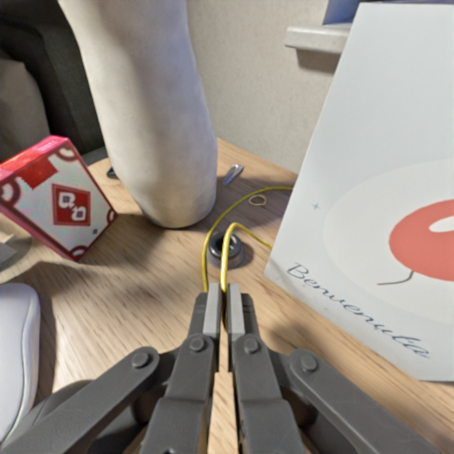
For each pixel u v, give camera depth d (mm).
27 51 479
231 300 95
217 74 450
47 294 169
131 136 130
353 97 61
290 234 119
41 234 151
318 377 60
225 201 238
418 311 95
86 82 518
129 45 101
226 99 473
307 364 62
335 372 61
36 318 147
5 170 127
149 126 126
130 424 64
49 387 130
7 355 124
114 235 208
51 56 452
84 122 561
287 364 69
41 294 169
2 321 134
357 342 143
